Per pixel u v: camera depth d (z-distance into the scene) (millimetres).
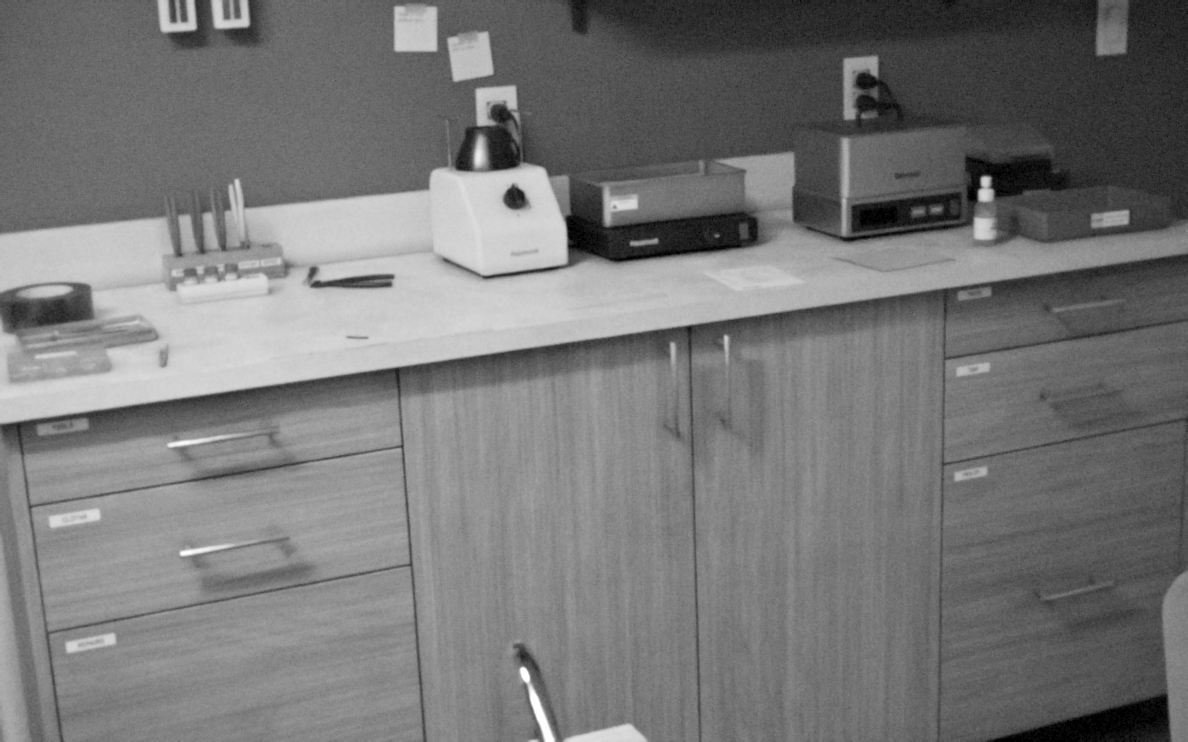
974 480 2665
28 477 2085
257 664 2261
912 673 2706
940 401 2603
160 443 2140
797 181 2829
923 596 2679
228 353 2190
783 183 3034
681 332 2398
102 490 2125
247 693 2265
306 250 2719
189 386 2108
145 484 2145
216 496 2185
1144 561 2847
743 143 3009
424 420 2275
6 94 2508
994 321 2609
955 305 2573
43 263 2564
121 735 2210
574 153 2886
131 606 2175
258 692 2271
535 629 2416
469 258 2583
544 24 2811
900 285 2489
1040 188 2947
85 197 2587
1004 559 2726
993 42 3166
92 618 2158
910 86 3117
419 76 2748
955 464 2643
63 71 2532
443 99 2773
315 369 2167
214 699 2249
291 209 2694
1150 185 3390
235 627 2237
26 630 2229
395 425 2260
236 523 2204
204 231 2648
